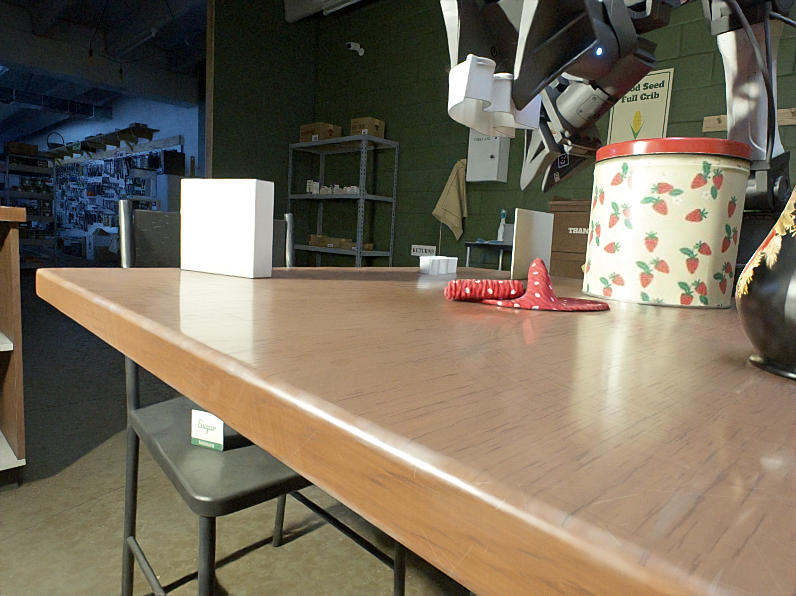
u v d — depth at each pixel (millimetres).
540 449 146
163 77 7374
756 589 91
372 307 404
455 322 357
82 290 409
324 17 5591
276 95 5418
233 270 579
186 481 702
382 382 203
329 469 169
